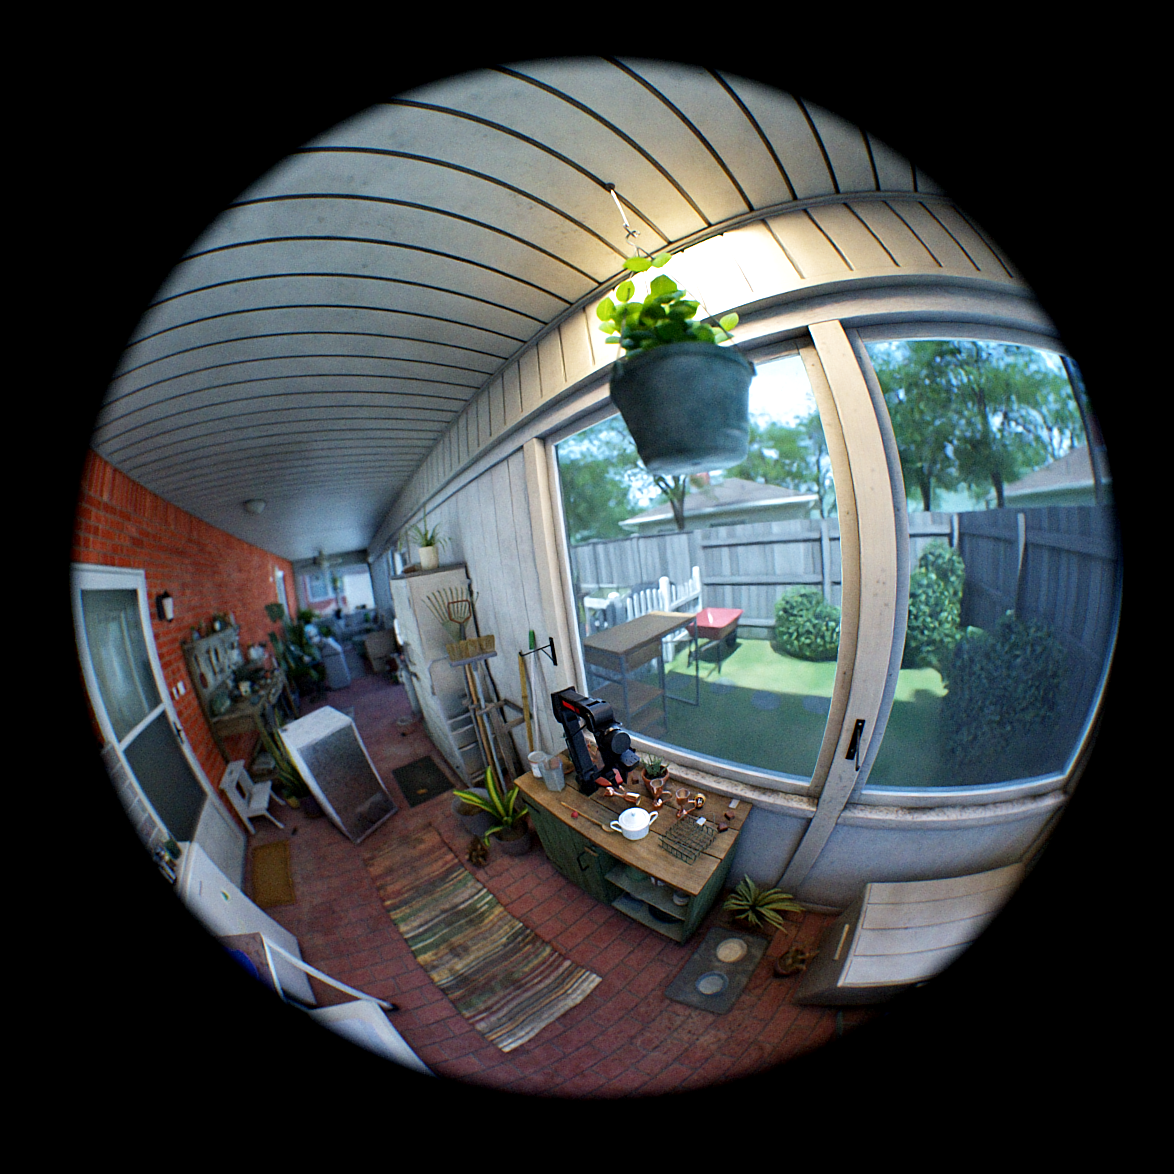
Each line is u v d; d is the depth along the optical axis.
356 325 0.597
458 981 0.342
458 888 0.940
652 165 0.219
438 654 1.768
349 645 6.377
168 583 0.601
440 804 1.644
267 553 3.522
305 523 2.894
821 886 0.536
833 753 0.614
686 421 0.318
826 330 0.418
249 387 0.510
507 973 0.451
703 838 0.633
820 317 0.413
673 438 0.334
